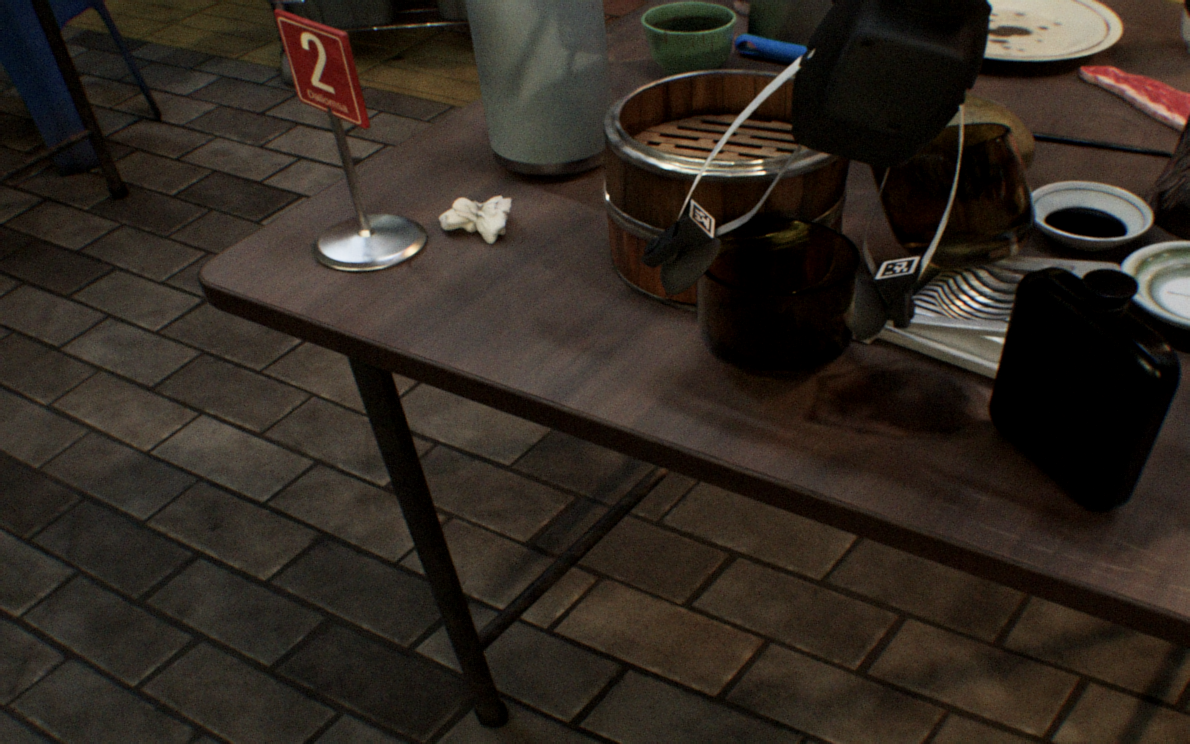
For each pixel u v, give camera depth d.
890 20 0.456
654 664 1.389
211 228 2.126
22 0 2.052
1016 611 1.415
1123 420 0.546
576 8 0.766
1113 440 0.558
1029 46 0.995
